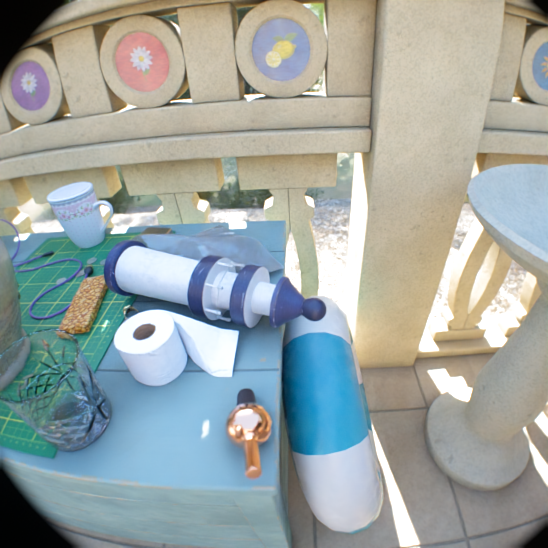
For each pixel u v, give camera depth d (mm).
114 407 318
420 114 524
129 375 352
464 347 975
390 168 584
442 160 574
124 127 575
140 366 319
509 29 482
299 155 637
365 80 547
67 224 535
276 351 376
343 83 550
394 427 810
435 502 653
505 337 997
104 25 510
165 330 330
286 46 516
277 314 362
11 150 583
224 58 521
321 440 412
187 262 405
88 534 591
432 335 1005
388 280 750
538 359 500
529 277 895
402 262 718
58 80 521
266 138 577
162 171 650
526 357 517
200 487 256
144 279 402
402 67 479
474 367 949
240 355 373
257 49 518
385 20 441
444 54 465
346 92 560
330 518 427
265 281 412
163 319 344
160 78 540
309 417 425
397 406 860
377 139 552
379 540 600
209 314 392
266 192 2204
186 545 596
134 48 506
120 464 269
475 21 431
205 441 290
